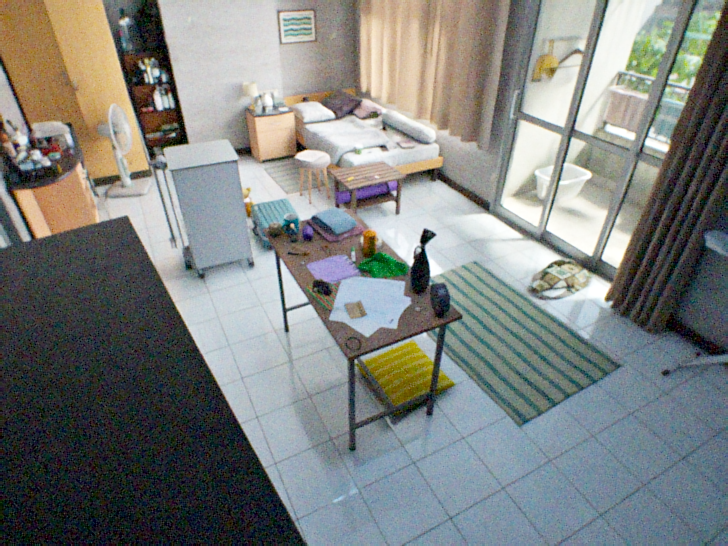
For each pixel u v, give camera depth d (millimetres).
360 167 4114
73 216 3719
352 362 1833
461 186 4484
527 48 3363
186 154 3045
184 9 4352
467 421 2347
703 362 2489
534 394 2481
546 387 2520
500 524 1920
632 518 1934
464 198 4451
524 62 3425
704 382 2550
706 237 2294
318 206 4309
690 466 2129
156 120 5042
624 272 2948
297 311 3061
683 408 2404
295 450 2210
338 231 2399
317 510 1971
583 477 2091
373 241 2211
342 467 2137
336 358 2710
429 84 4346
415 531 1898
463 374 2608
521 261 3553
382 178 3917
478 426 2322
